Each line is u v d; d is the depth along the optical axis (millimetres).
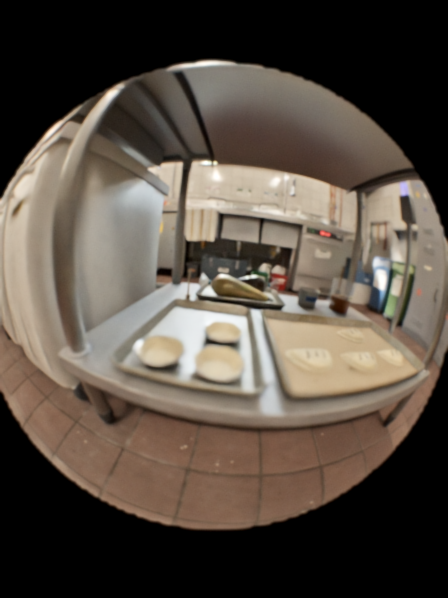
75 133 124
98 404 269
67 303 202
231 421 194
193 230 1784
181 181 641
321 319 479
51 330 233
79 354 228
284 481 194
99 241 347
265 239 1835
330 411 174
